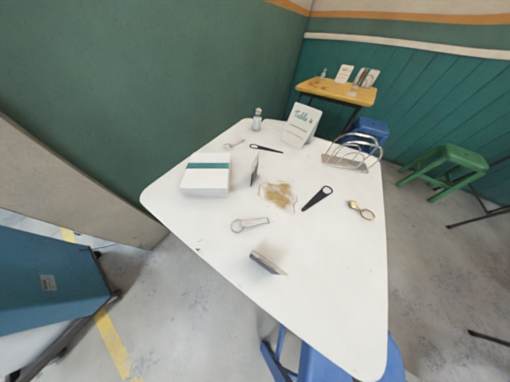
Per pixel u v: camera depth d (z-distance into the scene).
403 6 0.800
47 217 0.369
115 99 0.416
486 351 0.541
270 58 0.992
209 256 0.232
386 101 1.189
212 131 0.888
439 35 0.788
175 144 0.702
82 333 0.598
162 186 0.336
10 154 0.261
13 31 0.216
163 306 0.691
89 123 0.391
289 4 0.838
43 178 0.327
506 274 0.743
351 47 1.092
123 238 0.650
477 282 0.725
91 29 0.298
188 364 0.556
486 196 1.129
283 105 1.725
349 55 1.135
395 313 0.660
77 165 0.414
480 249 0.852
